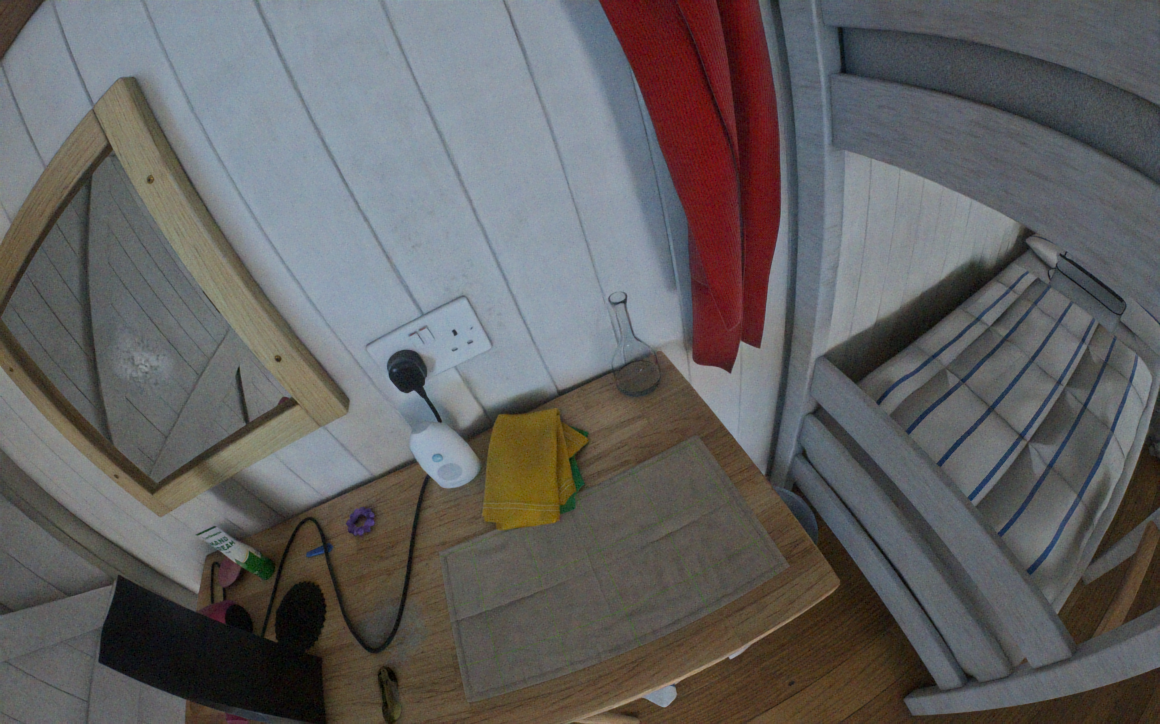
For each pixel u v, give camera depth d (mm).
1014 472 429
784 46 377
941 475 433
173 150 255
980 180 231
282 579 508
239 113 268
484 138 378
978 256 845
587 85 370
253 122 281
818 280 554
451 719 324
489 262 468
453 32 298
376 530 534
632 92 387
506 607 407
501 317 519
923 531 552
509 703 328
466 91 341
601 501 472
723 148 332
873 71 303
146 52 177
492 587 429
